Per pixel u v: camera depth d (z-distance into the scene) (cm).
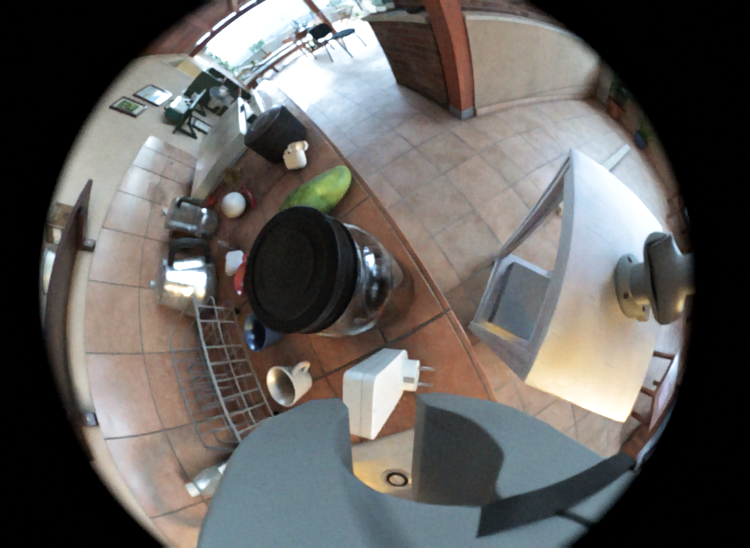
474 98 89.5
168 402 28.0
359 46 172.8
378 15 46.9
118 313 23.8
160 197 47.7
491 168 101.1
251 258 11.6
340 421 5.5
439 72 79.5
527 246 91.3
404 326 25.7
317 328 10.9
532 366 20.2
